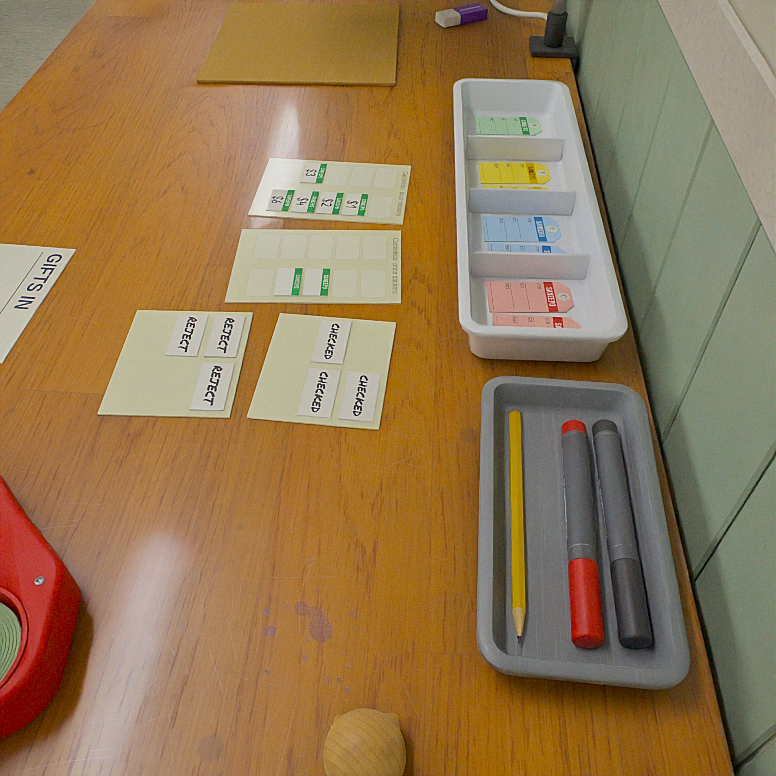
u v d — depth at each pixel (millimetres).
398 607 388
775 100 350
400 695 357
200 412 476
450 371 503
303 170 669
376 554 409
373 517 425
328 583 397
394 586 396
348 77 787
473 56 831
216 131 718
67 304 548
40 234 606
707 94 437
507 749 341
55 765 336
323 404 479
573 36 888
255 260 582
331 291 557
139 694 358
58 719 350
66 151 693
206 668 366
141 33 871
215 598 391
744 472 369
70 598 372
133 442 461
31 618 349
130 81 788
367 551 410
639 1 604
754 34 392
